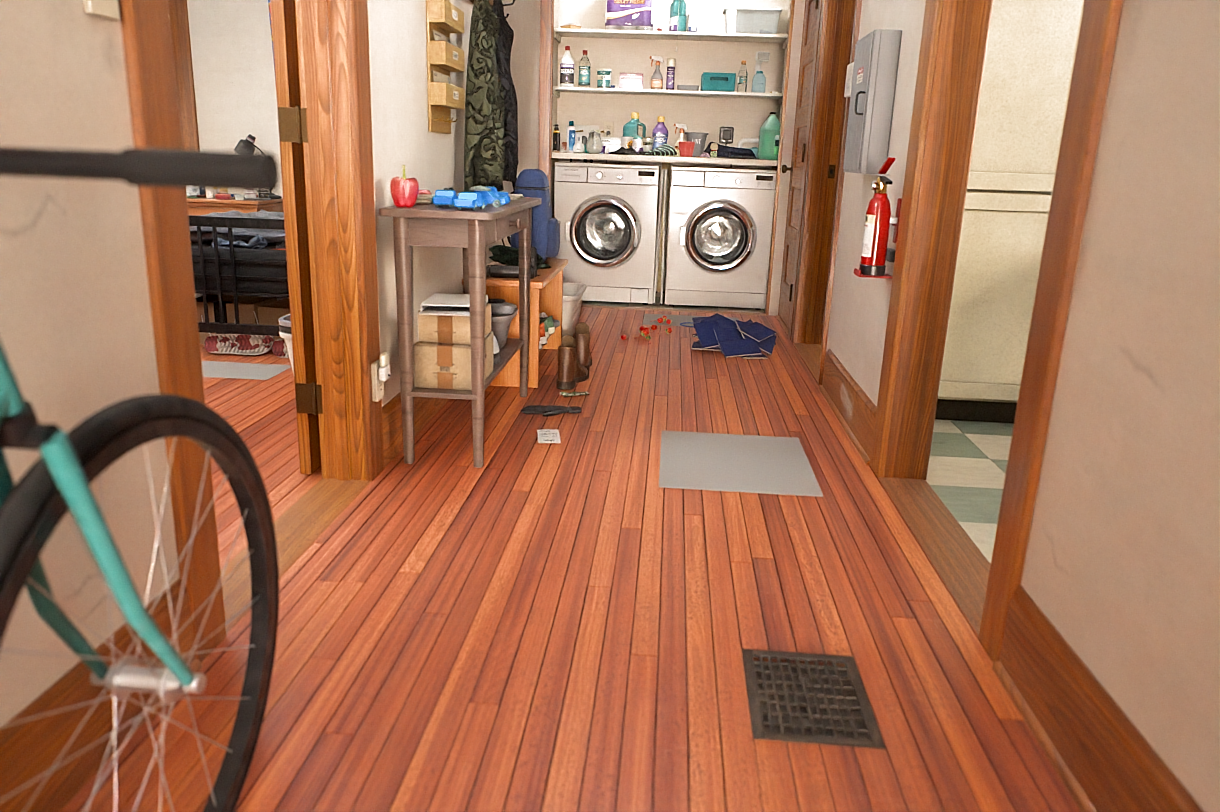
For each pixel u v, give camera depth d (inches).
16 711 49.74
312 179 97.55
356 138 96.23
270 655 54.80
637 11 239.34
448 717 62.96
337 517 96.27
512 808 54.44
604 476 111.45
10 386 31.60
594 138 229.67
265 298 184.91
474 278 106.18
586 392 149.41
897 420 111.99
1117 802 52.52
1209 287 47.35
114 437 38.39
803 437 130.16
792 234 213.58
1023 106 126.00
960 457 123.63
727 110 253.88
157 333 61.03
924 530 97.80
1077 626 60.02
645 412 140.07
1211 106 48.03
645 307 238.40
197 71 229.30
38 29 48.64
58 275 51.27
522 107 200.19
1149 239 53.56
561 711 64.27
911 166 105.70
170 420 42.13
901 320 108.81
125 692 42.76
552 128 249.80
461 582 82.75
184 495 64.73
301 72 94.79
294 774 56.72
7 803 48.46
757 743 61.33
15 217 47.68
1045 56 124.07
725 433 130.76
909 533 97.38
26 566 33.01
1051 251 65.50
